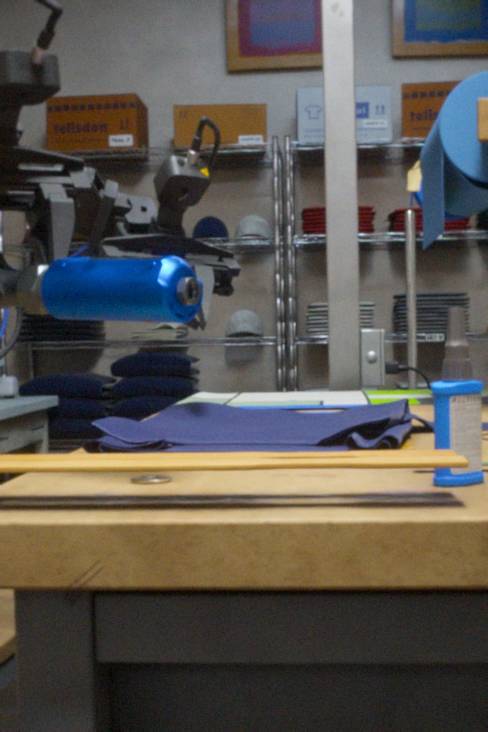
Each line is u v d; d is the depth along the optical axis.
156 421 1.017
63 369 4.927
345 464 0.569
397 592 0.577
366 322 4.405
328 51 1.956
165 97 4.847
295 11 4.751
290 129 4.806
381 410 0.996
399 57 4.755
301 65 4.756
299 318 4.830
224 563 0.547
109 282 0.701
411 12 4.709
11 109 0.790
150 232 1.097
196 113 4.459
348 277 1.966
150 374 4.482
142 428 0.919
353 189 1.960
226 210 4.841
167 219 1.085
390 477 0.690
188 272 0.693
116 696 0.653
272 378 4.849
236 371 4.862
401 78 4.758
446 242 4.766
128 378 4.493
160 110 4.851
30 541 0.555
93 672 0.588
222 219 4.844
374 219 4.788
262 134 4.473
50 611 0.586
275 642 0.581
